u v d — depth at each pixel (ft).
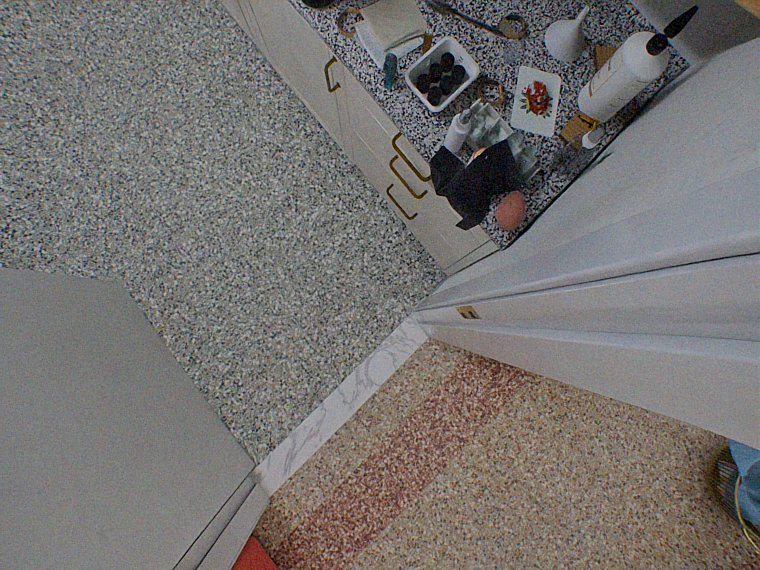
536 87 3.191
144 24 6.374
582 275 1.136
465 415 5.875
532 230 2.911
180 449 4.419
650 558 5.729
